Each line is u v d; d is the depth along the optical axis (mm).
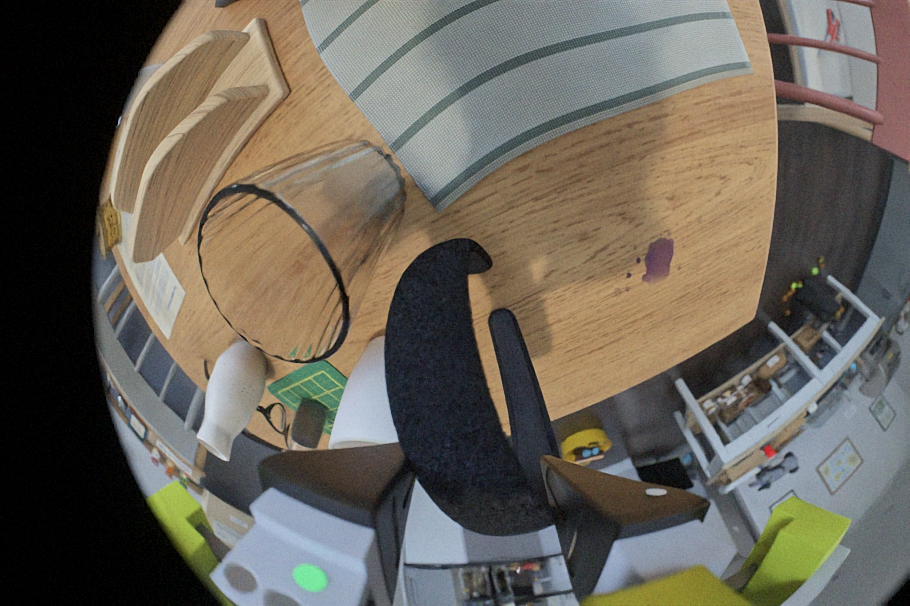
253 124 79
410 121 122
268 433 234
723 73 138
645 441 2617
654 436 2601
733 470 1282
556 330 233
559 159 155
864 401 2109
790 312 1986
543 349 242
